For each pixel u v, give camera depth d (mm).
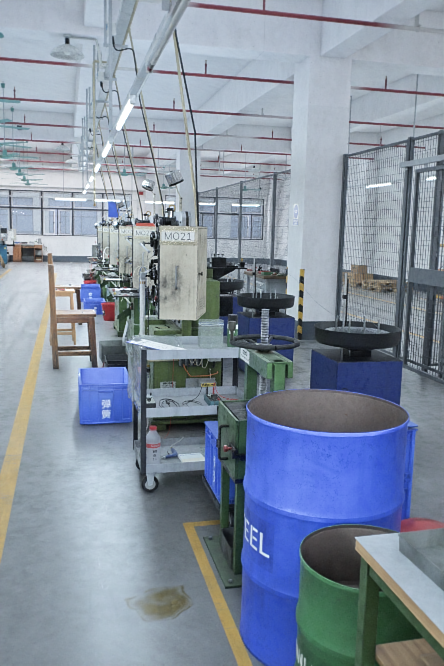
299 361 7578
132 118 17821
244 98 12148
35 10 7646
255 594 2275
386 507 2144
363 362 4497
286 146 18968
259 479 2209
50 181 26912
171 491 3735
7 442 4510
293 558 2140
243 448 2725
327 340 4545
